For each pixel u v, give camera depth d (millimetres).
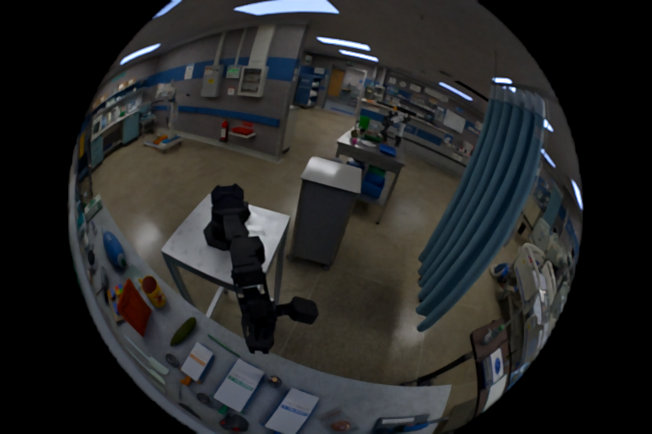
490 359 520
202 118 3720
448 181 5089
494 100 1039
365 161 2566
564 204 2543
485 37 711
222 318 1422
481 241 1033
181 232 847
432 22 1127
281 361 566
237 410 331
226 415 302
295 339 1451
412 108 7643
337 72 10868
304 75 7207
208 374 431
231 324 1406
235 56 2879
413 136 5598
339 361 1349
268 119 3344
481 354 623
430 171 5288
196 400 302
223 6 1207
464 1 302
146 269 654
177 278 834
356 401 466
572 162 729
